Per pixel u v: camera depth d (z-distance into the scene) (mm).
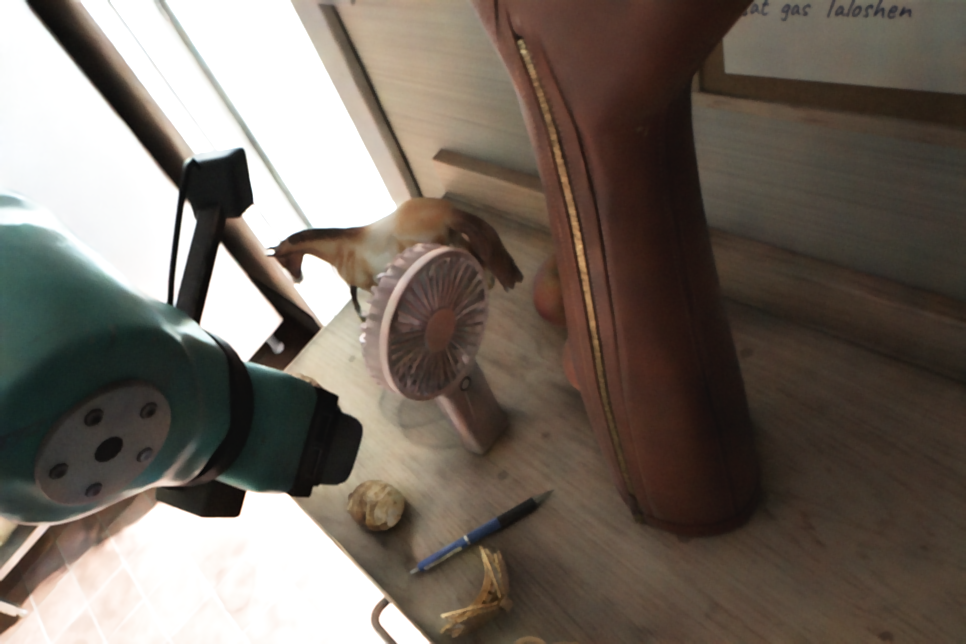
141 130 1873
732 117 446
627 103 247
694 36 208
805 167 434
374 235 636
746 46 385
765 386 509
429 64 649
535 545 560
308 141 1612
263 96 1501
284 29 1446
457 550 588
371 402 722
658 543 508
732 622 462
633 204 293
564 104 264
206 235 287
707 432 404
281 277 2008
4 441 187
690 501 460
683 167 285
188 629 2062
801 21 353
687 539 498
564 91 258
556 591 536
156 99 1442
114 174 1652
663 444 417
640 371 372
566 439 582
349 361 764
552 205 324
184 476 269
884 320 458
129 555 2349
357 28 693
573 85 252
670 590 491
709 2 191
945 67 321
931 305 429
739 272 526
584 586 526
